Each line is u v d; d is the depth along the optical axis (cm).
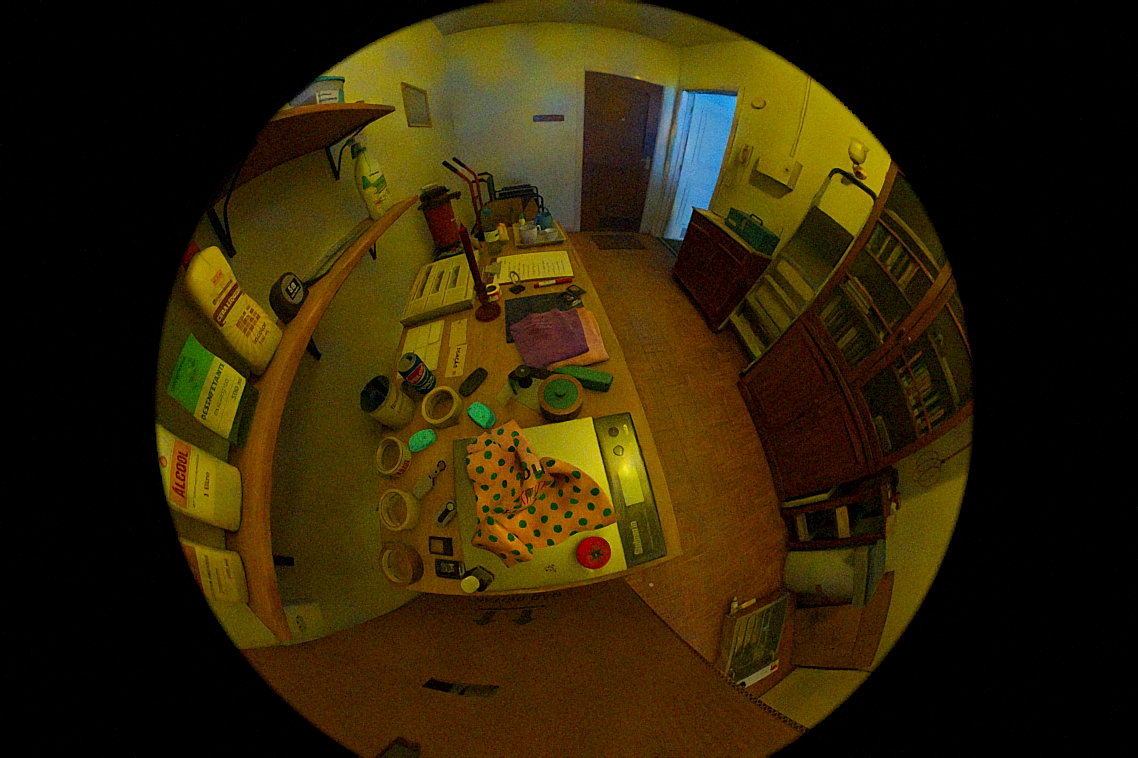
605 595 42.8
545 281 74.0
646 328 165.1
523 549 32.3
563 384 51.6
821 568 52.9
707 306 160.7
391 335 65.7
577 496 36.8
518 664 18.7
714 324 171.1
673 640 18.5
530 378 54.7
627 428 48.1
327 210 23.8
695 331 165.9
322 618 12.2
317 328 31.6
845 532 46.8
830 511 76.5
